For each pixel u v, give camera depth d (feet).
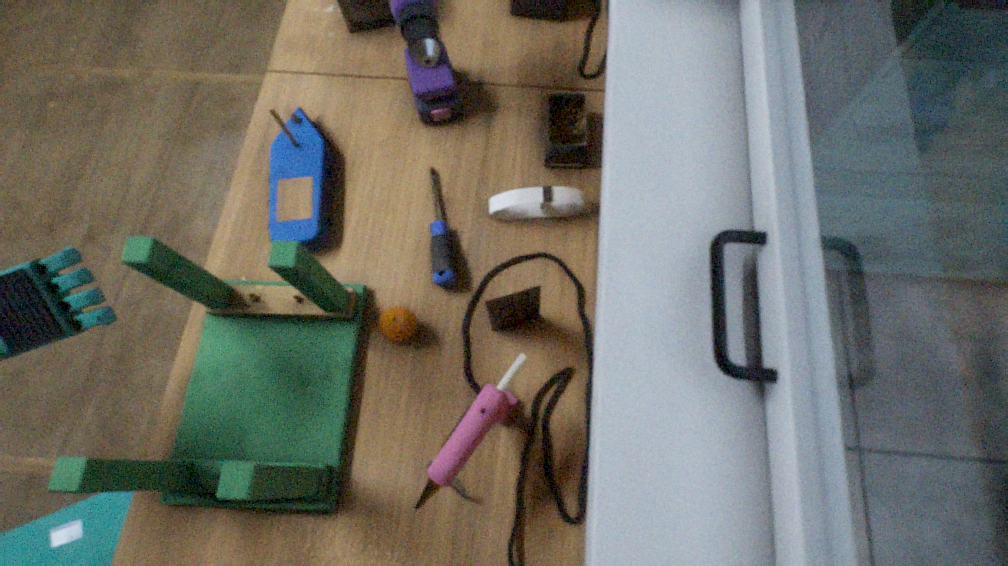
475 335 2.402
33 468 5.086
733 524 1.102
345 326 2.367
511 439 2.244
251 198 2.667
